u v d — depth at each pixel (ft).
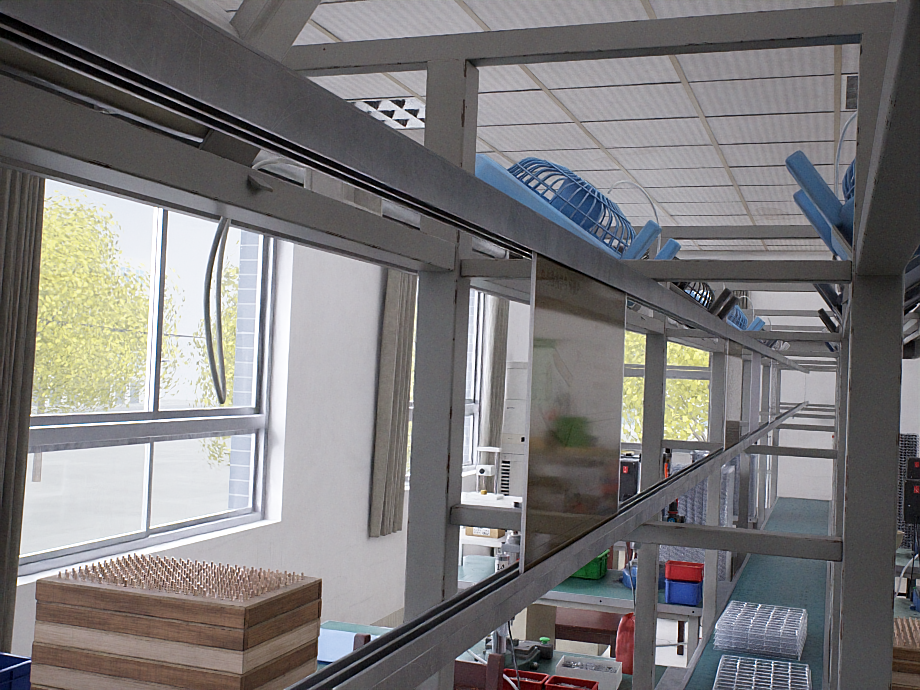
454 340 3.641
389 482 20.105
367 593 19.897
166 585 4.997
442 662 1.666
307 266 17.227
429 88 3.701
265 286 16.753
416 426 3.672
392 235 3.126
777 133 16.942
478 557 15.839
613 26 3.512
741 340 6.783
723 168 19.978
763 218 25.810
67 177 4.233
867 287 3.190
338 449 18.529
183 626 4.821
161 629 4.861
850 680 3.167
